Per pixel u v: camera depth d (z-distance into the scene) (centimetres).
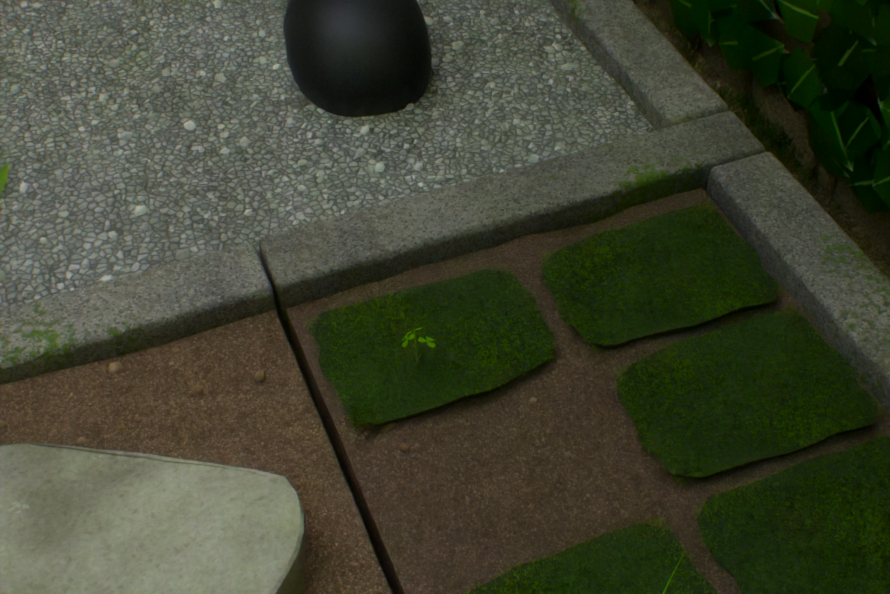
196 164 95.0
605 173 90.8
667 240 87.1
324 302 84.5
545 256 86.0
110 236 88.8
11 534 67.7
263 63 103.9
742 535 69.8
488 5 110.5
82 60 104.8
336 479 73.9
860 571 68.1
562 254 86.0
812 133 96.4
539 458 74.9
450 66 103.6
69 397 78.5
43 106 99.8
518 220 87.7
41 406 78.0
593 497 72.7
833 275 83.1
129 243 88.5
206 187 92.6
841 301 81.3
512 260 87.0
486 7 110.4
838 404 76.5
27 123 98.1
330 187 92.5
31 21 108.8
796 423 75.5
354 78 96.8
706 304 82.6
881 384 77.7
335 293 85.5
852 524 70.3
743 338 80.5
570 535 71.0
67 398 78.4
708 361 79.0
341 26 97.5
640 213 90.4
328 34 97.4
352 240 85.8
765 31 102.3
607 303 82.8
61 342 79.5
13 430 76.7
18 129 97.6
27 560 66.4
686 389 77.4
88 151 95.9
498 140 96.6
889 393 77.1
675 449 74.1
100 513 68.8
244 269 84.2
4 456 72.2
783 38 100.7
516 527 71.1
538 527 71.1
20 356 78.8
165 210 91.1
